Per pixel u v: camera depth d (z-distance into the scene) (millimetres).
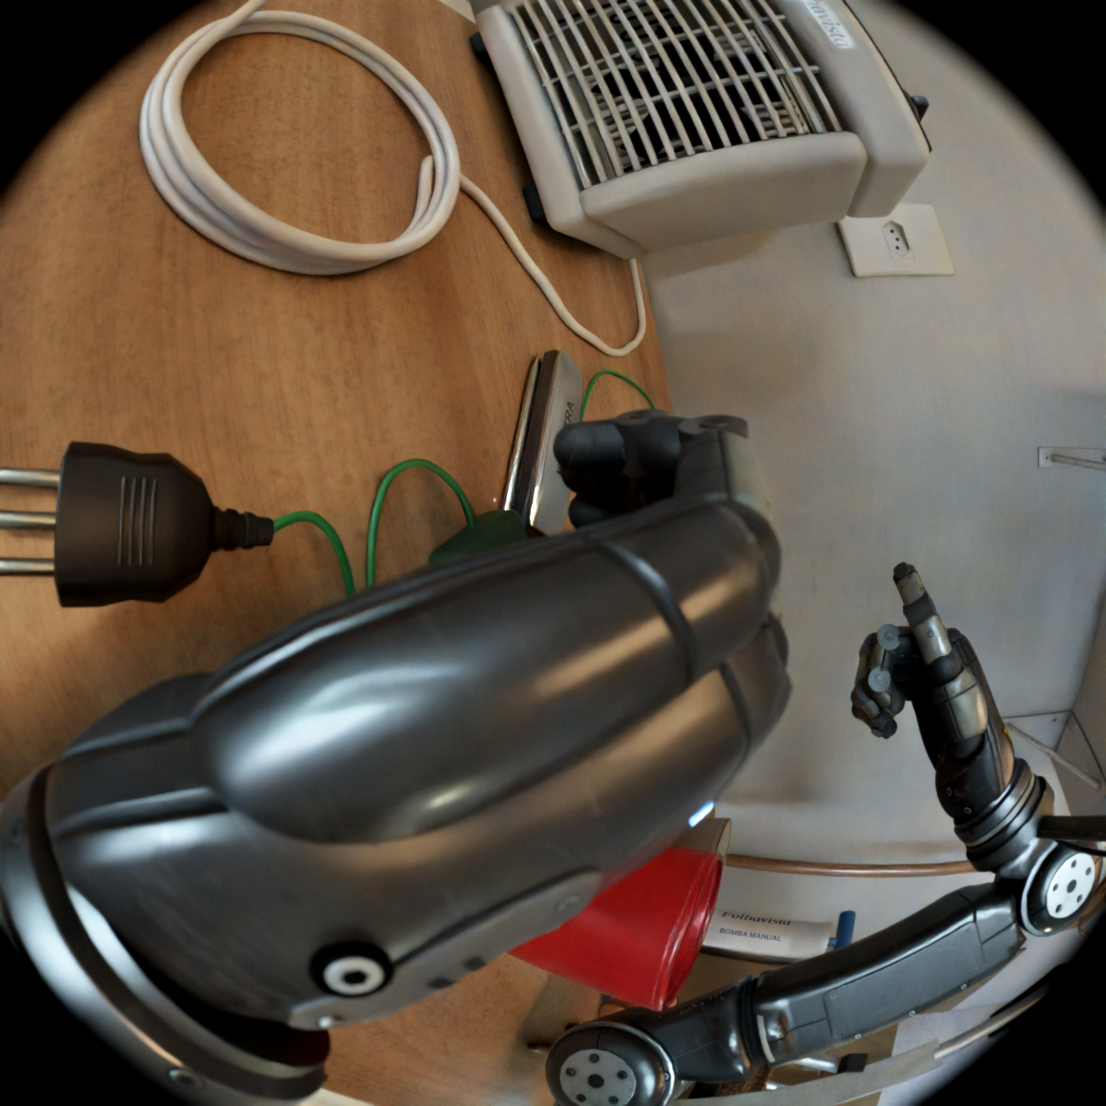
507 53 154
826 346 356
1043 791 108
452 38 147
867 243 282
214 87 57
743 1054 117
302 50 76
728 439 71
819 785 509
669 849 161
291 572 116
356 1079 85
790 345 376
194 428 89
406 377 153
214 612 95
